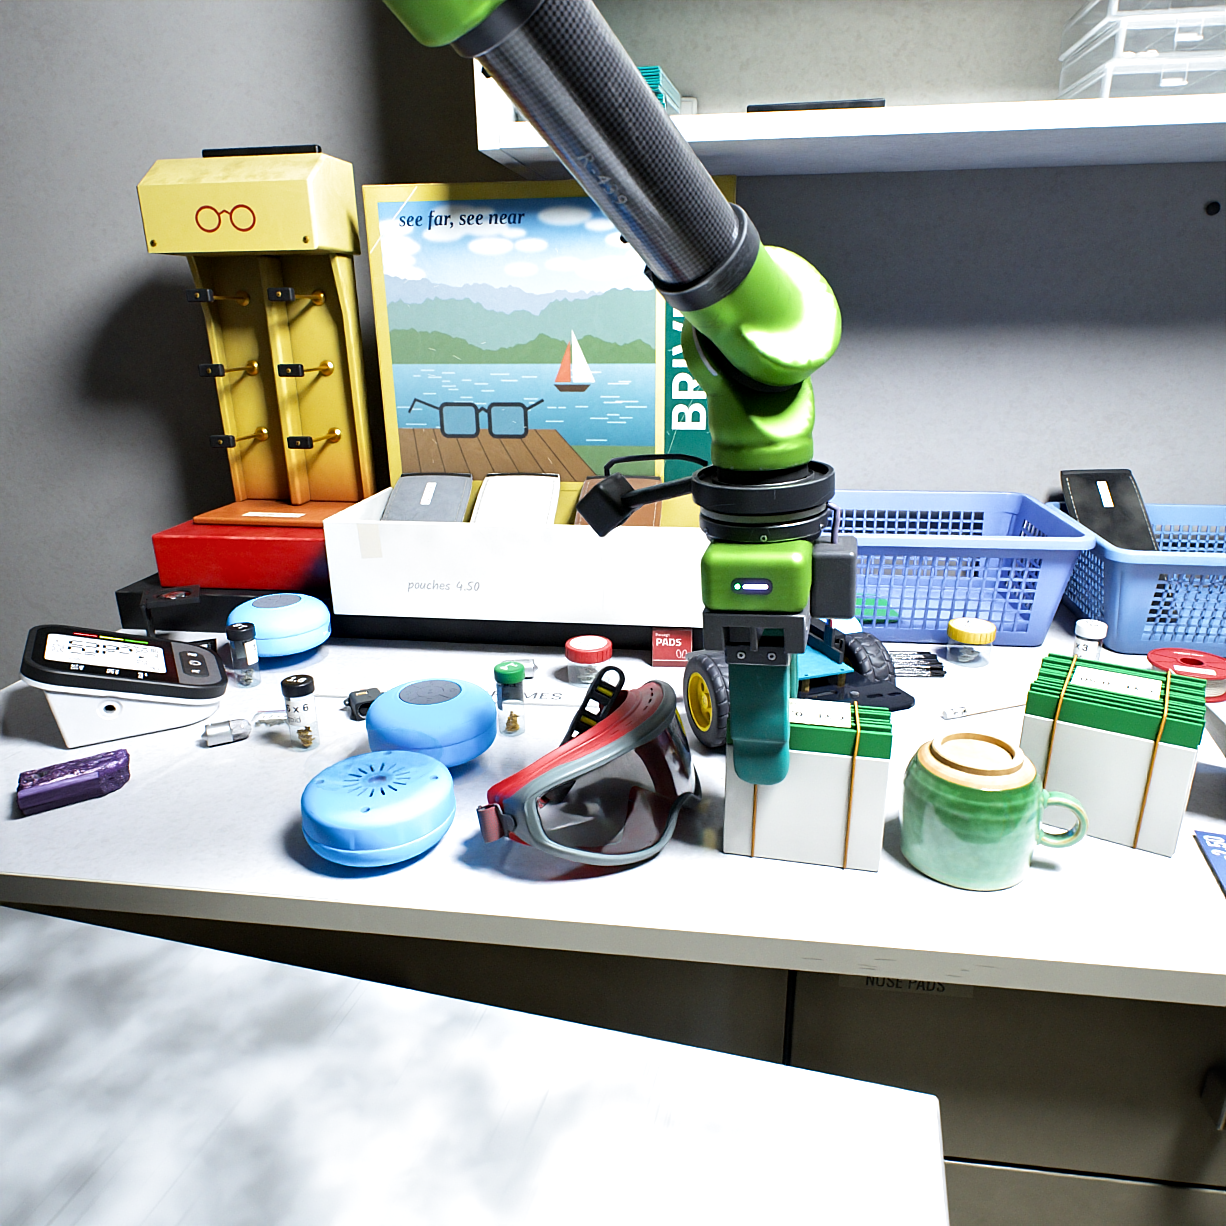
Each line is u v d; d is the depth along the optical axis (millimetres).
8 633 1180
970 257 879
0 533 1131
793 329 388
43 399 1062
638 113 305
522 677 623
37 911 523
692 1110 325
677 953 440
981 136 692
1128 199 845
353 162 927
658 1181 298
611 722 499
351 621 824
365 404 898
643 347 811
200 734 643
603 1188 296
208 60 913
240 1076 341
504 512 829
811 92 846
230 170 783
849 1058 478
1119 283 869
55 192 979
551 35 277
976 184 857
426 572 751
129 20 911
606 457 849
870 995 463
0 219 997
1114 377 897
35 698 706
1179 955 414
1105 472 908
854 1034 473
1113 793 494
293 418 898
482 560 741
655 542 715
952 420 931
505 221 792
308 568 830
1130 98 653
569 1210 289
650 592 730
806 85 844
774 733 444
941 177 859
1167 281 863
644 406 829
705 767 590
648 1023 489
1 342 1045
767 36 835
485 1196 294
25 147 967
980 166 838
